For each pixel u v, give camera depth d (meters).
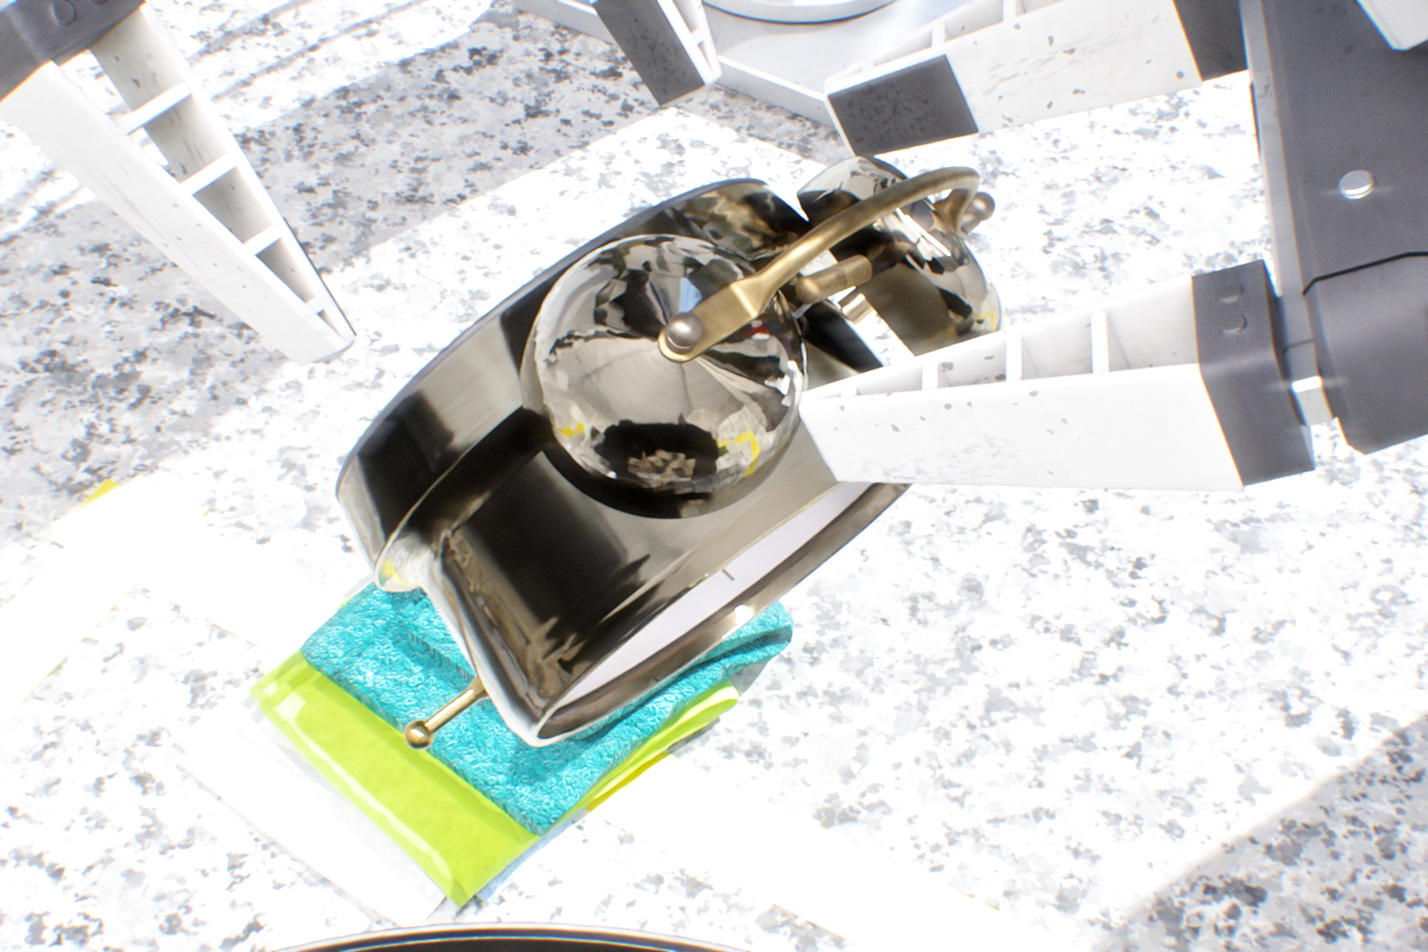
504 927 0.531
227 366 0.958
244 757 0.829
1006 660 0.865
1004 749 0.840
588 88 1.071
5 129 1.053
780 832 0.817
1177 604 0.882
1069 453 0.418
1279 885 0.803
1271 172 0.433
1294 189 0.409
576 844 0.813
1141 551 0.899
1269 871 0.807
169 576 0.887
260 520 0.906
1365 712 0.850
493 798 0.798
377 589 0.860
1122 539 0.902
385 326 0.973
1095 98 0.493
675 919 0.794
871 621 0.876
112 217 1.015
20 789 0.824
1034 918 0.795
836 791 0.828
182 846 0.810
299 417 0.940
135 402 0.945
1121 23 0.480
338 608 0.862
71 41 0.427
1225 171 1.039
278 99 1.066
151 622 0.873
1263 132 0.442
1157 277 0.995
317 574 0.889
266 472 0.921
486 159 1.040
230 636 0.869
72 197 1.024
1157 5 0.476
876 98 0.496
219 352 0.963
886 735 0.843
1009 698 0.854
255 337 0.969
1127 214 1.020
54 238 1.007
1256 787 0.829
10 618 0.873
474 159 1.040
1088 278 0.994
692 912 0.796
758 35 1.071
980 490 0.918
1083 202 1.024
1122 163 1.041
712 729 0.845
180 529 0.902
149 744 0.838
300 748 0.826
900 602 0.882
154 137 0.459
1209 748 0.840
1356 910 0.796
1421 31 0.371
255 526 0.904
